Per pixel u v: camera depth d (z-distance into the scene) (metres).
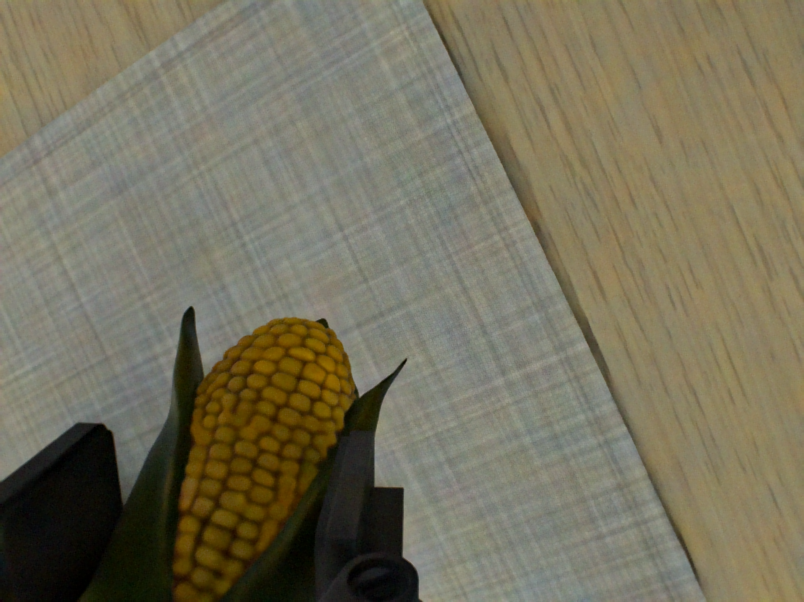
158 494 0.116
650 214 0.181
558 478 0.194
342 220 0.201
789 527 0.181
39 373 0.237
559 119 0.184
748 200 0.174
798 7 0.165
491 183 0.188
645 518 0.189
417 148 0.192
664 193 0.179
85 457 0.118
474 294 0.193
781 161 0.171
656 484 0.189
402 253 0.197
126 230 0.220
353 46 0.193
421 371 0.200
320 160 0.200
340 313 0.205
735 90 0.172
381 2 0.190
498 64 0.186
